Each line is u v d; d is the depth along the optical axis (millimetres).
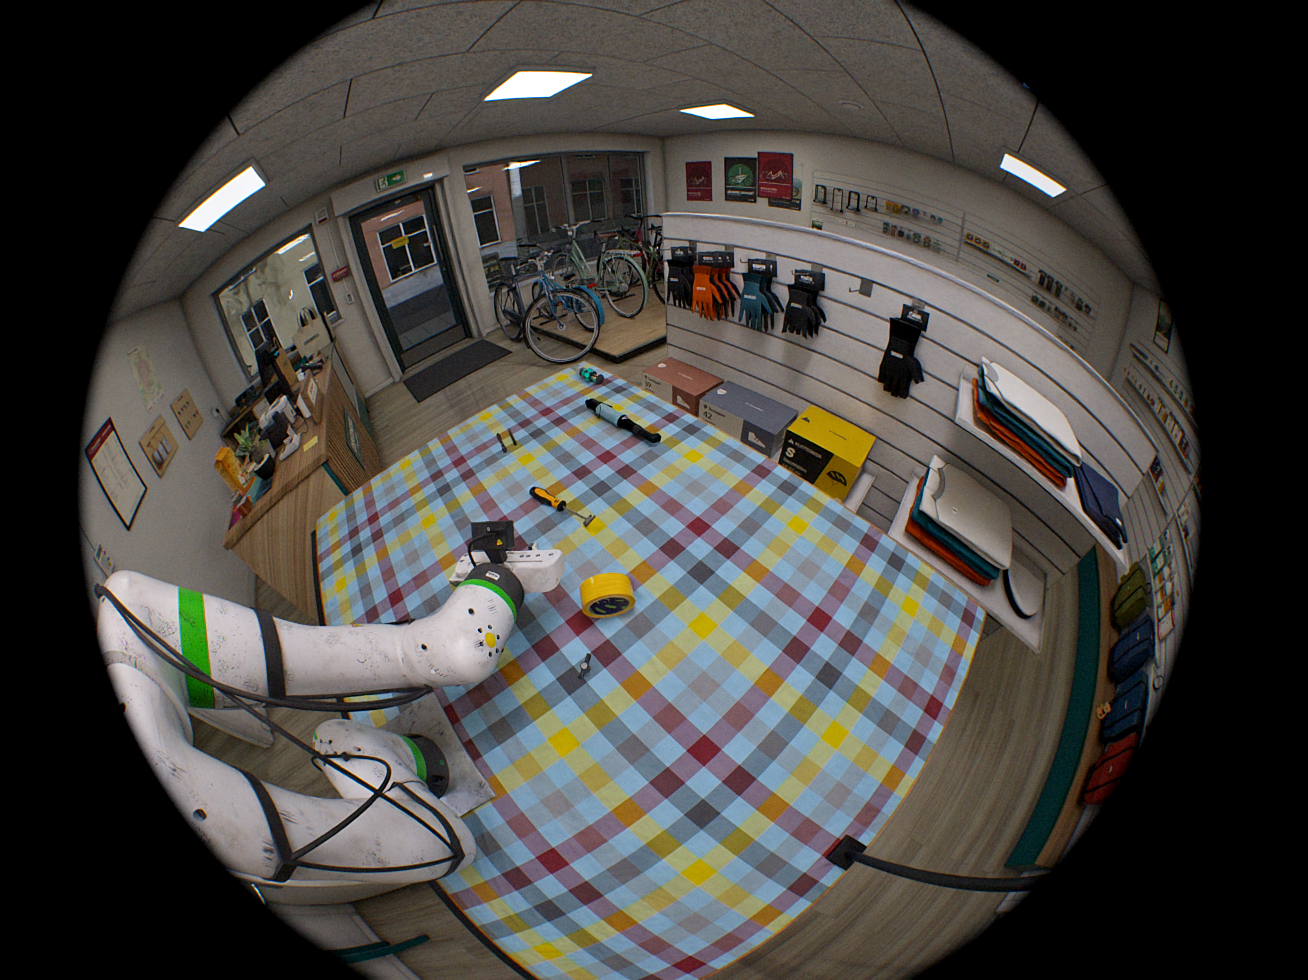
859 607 643
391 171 1807
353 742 294
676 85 1440
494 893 278
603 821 410
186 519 873
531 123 2138
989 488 756
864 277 765
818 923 397
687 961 169
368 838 129
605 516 869
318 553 823
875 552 729
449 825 249
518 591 507
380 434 2634
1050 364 416
